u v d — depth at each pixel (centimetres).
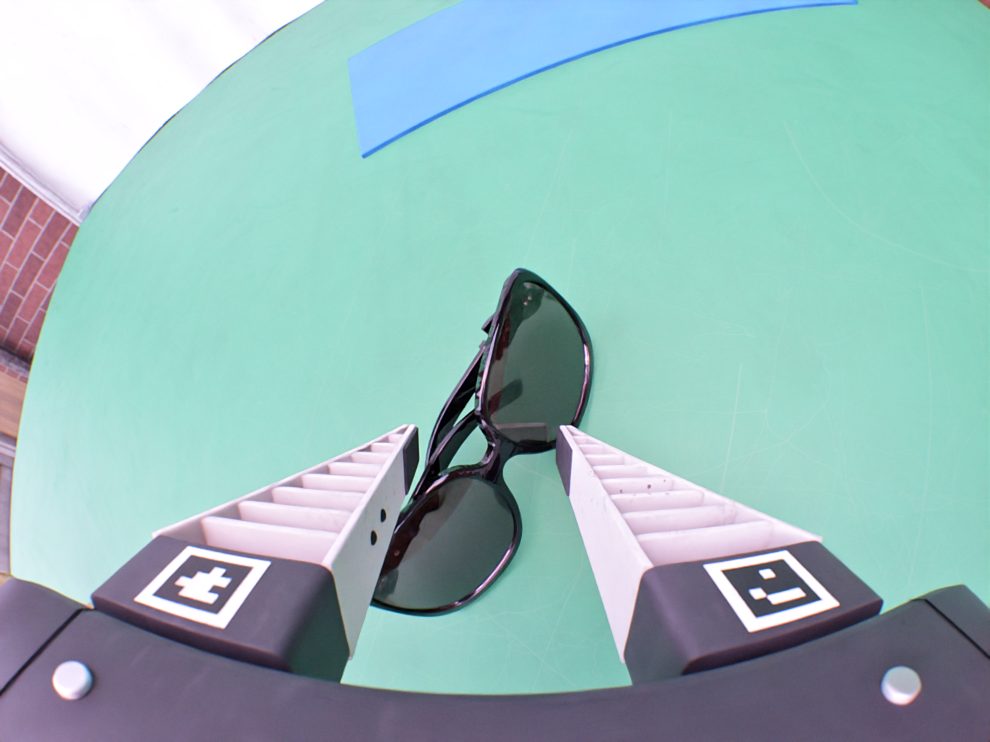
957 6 17.3
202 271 34.5
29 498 40.0
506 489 14.9
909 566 11.1
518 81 28.9
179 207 44.0
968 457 11.2
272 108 44.6
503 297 15.2
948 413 12.3
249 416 25.3
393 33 41.6
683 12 26.6
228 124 49.6
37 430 45.0
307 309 26.7
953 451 11.7
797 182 18.7
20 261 80.3
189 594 5.2
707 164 20.9
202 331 30.8
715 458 16.0
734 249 18.7
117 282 45.0
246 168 39.5
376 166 30.1
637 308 19.4
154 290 37.9
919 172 15.9
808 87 20.5
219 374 27.9
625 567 7.6
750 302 17.6
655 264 19.9
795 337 16.4
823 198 17.9
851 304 15.8
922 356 13.6
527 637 15.8
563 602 16.0
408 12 43.8
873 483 13.1
